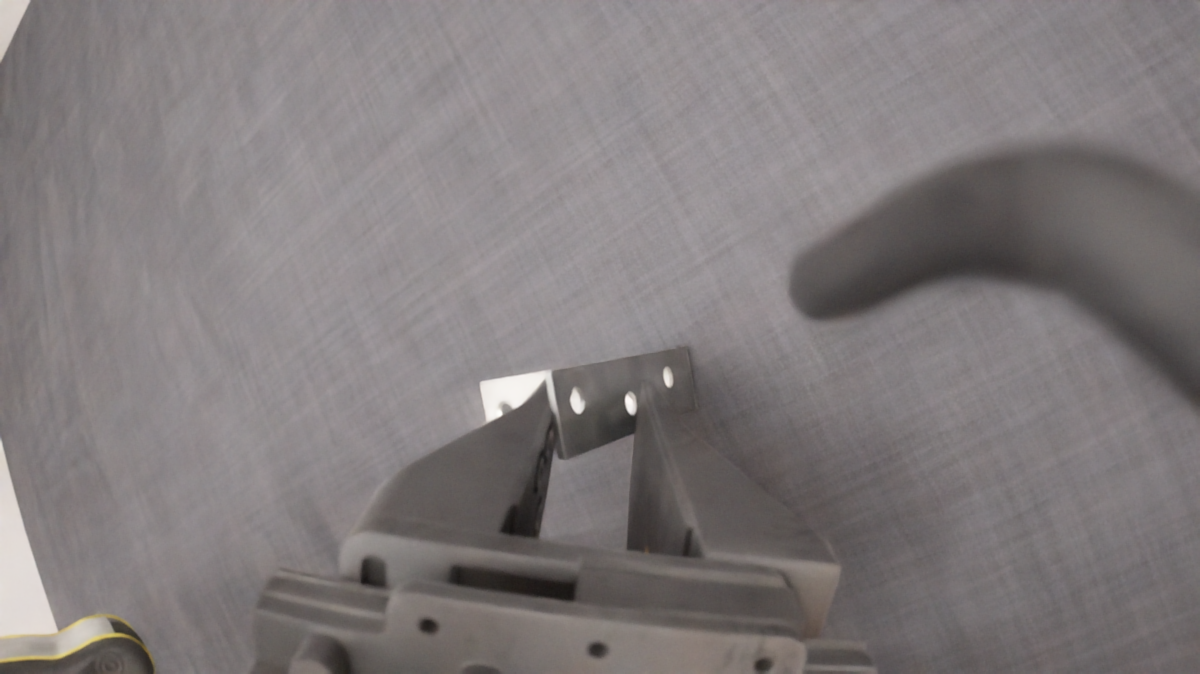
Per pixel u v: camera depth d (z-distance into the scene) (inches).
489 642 3.30
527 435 5.22
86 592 17.11
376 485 10.91
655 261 8.56
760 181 7.92
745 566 3.88
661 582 3.73
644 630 3.27
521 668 3.33
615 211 8.76
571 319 9.13
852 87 7.37
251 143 11.99
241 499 12.69
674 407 7.74
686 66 8.22
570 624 3.27
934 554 7.24
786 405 7.93
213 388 12.88
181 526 13.90
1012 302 6.76
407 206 10.29
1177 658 5.98
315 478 11.59
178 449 13.69
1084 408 6.46
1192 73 5.68
